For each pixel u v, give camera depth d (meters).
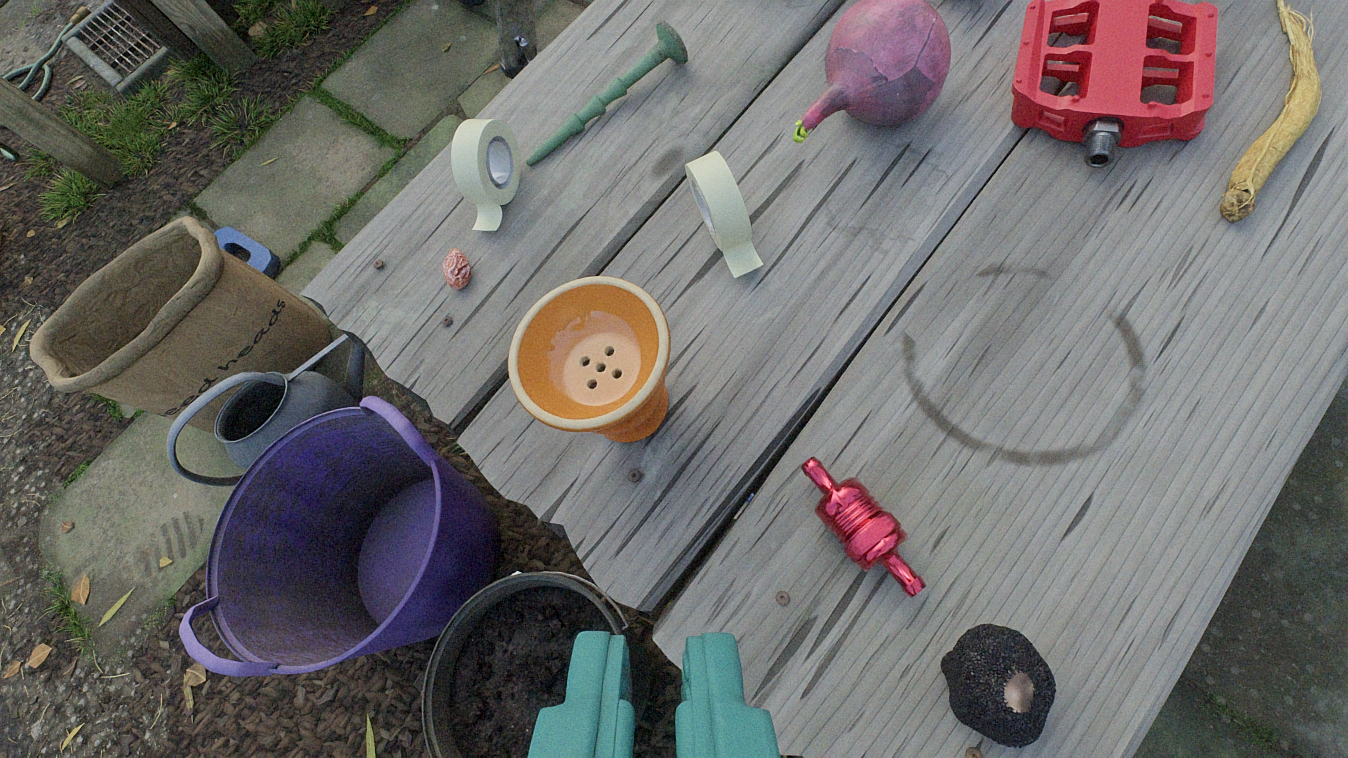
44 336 1.178
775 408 0.356
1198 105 0.346
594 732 0.108
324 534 1.191
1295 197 0.342
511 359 0.307
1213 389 0.313
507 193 0.445
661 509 0.346
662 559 0.336
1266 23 0.387
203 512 1.377
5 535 1.460
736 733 0.109
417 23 1.902
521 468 0.373
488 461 0.379
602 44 0.499
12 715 1.279
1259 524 0.291
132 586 1.341
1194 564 0.287
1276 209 0.341
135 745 1.204
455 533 1.011
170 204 1.806
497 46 1.787
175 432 1.109
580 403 0.316
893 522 0.296
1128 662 0.278
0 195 1.989
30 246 1.860
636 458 0.360
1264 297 0.325
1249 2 0.395
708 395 0.365
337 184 1.696
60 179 1.958
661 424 0.365
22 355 1.686
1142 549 0.292
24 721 1.271
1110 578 0.290
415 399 0.414
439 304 0.433
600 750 0.106
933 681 0.289
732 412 0.359
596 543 0.346
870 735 0.286
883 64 0.360
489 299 0.425
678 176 0.437
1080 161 0.376
